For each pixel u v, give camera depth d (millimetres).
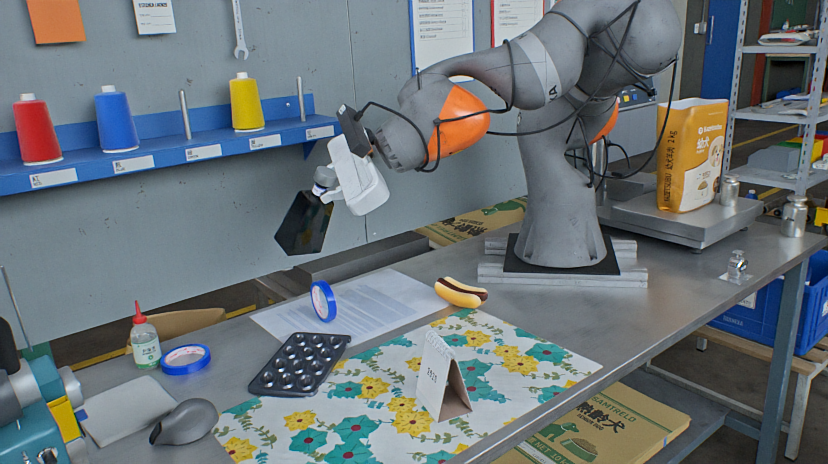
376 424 1059
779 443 2213
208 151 1206
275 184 1478
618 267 1533
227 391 1180
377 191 1093
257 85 1395
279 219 1506
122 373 1262
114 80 1211
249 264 1482
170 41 1259
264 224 1484
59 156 1092
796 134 7240
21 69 1112
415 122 1095
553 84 1093
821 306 2104
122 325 3376
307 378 1193
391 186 1700
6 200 1142
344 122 1104
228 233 1431
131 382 1205
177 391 1189
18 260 1176
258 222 1472
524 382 1157
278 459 986
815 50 3299
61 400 848
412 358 1259
